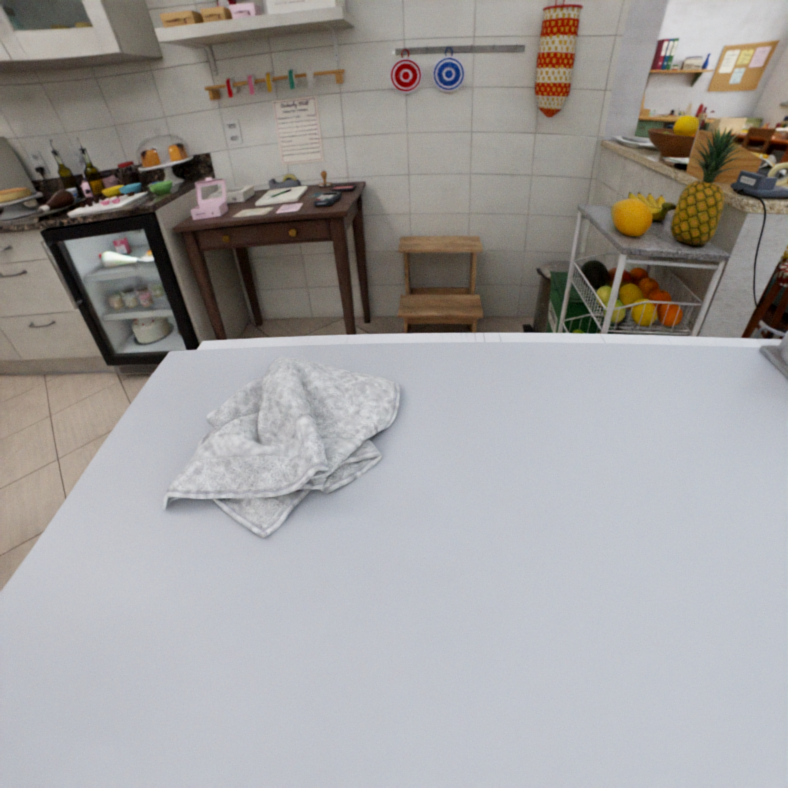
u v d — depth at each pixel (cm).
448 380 57.1
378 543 39.0
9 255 169.1
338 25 145.1
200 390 58.2
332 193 169.7
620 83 158.7
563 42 140.8
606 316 111.2
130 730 26.5
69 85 169.5
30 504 150.4
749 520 37.4
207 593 35.3
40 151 188.8
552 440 47.8
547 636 31.4
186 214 175.4
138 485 45.1
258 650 31.4
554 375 57.0
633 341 63.4
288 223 162.5
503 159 186.1
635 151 146.8
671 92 466.2
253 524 40.2
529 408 52.1
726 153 85.8
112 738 26.1
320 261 227.9
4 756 25.6
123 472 46.7
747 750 24.1
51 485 158.1
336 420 48.7
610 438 47.5
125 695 28.3
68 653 30.6
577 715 26.6
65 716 27.2
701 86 458.8
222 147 187.8
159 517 41.7
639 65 153.7
